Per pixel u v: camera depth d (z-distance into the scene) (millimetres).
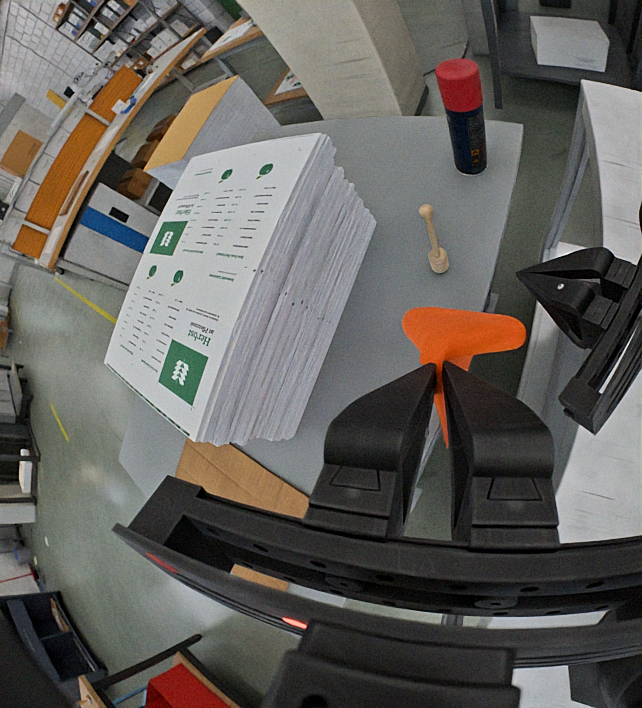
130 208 1970
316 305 328
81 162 1834
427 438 298
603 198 287
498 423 66
